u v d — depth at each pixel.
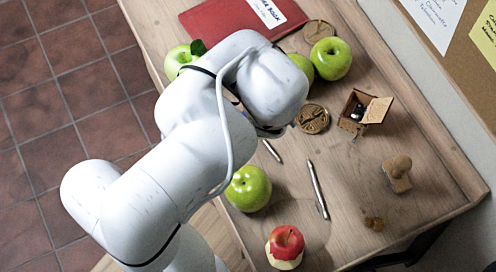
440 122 1.089
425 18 0.974
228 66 0.718
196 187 0.688
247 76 0.739
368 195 1.080
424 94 1.113
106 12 2.409
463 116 1.021
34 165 2.135
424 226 1.055
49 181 2.108
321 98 1.165
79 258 1.993
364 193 1.082
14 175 2.119
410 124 1.139
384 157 1.111
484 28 0.846
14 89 2.265
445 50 0.960
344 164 1.106
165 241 0.737
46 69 2.301
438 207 1.070
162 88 1.180
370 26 1.179
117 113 2.218
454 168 1.084
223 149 0.698
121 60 2.313
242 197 1.012
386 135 1.130
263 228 1.057
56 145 2.167
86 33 2.369
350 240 1.046
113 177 0.774
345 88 1.173
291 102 0.734
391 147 1.119
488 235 1.111
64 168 2.128
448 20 0.918
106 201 0.666
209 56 0.731
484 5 0.827
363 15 1.190
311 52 1.146
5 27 2.384
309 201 1.077
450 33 0.927
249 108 0.768
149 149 2.155
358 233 1.051
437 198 1.077
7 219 2.051
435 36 0.969
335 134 1.132
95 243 2.014
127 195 0.660
